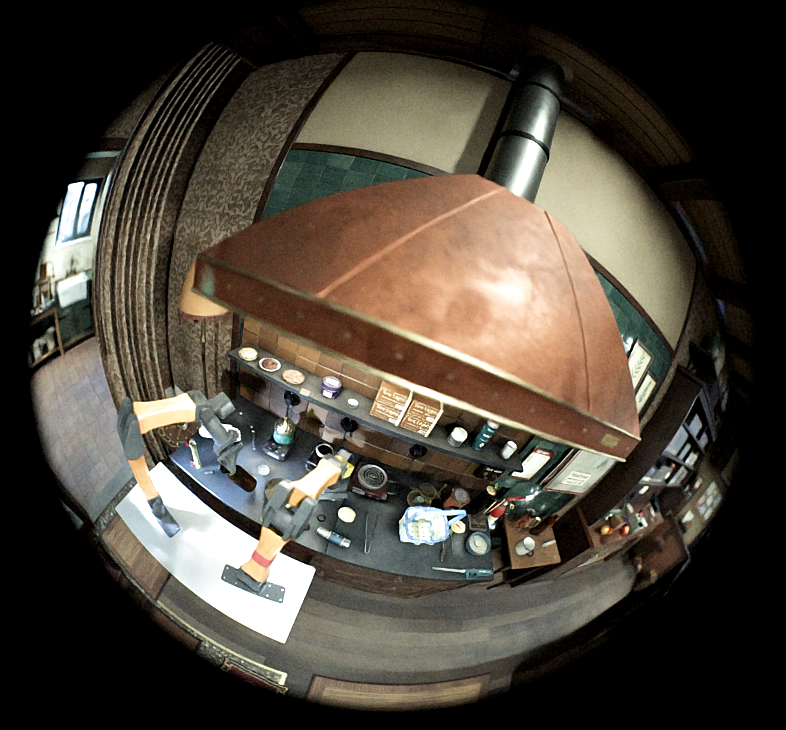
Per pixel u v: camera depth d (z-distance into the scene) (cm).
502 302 33.7
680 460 61.7
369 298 32.8
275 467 82.1
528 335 33.5
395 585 74.5
